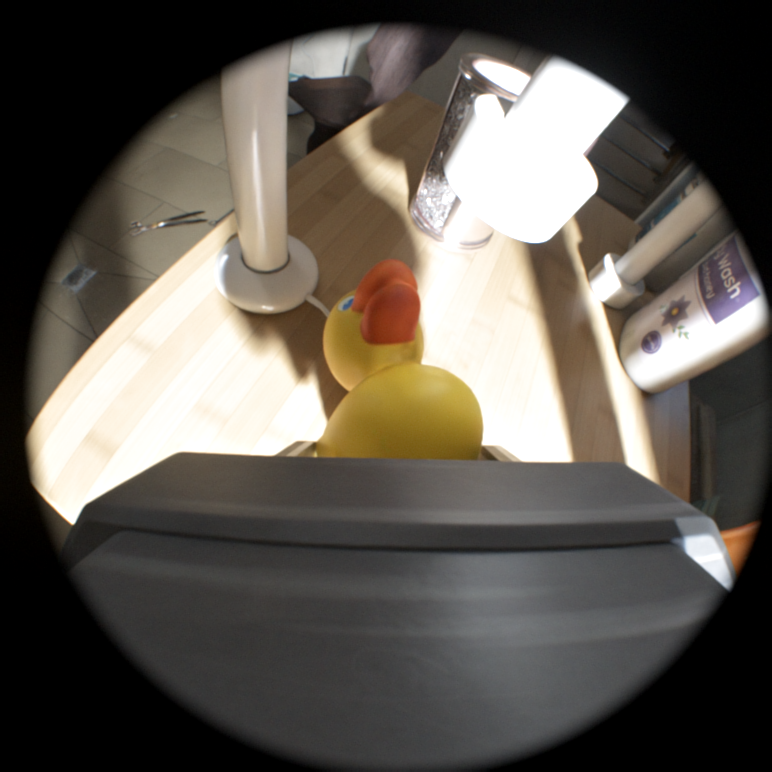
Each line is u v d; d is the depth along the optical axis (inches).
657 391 9.83
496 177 3.54
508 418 8.30
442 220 9.36
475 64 6.71
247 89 3.76
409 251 9.63
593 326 10.63
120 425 5.88
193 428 6.26
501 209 3.80
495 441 7.95
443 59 52.23
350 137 11.25
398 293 4.26
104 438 5.70
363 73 59.27
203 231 45.08
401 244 9.66
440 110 14.00
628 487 2.00
